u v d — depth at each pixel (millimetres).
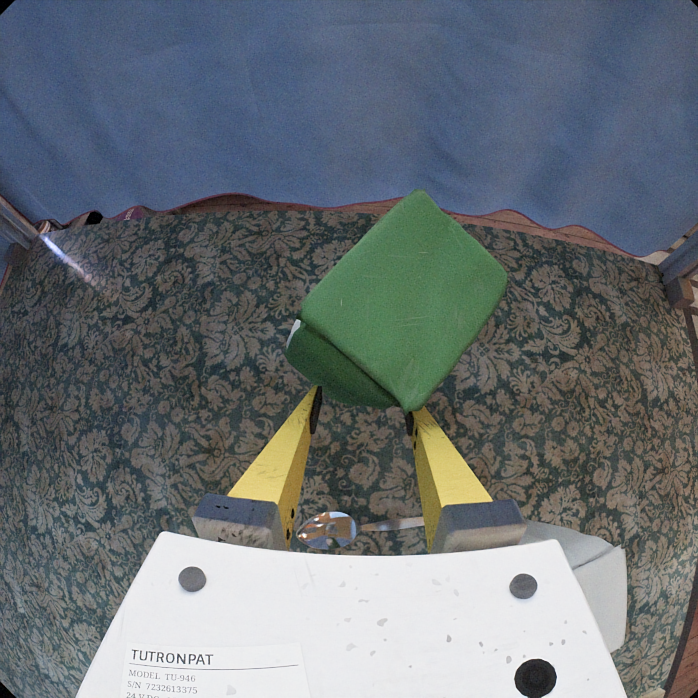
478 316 128
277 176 403
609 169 308
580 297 392
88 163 357
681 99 177
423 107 306
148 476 335
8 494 318
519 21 175
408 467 335
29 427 355
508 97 254
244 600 52
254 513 77
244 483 93
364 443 345
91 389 373
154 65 241
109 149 339
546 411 346
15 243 443
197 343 388
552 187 363
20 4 100
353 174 393
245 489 90
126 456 343
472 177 370
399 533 312
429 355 123
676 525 278
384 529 307
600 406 343
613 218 381
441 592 55
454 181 386
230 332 391
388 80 268
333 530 314
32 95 214
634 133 245
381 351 117
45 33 148
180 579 53
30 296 435
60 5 125
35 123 251
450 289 125
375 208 1397
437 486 93
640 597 251
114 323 404
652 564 265
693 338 368
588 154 290
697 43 110
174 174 405
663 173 270
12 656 208
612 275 403
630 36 146
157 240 448
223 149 378
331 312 115
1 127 245
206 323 397
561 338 374
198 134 351
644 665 207
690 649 607
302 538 297
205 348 386
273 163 381
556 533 216
